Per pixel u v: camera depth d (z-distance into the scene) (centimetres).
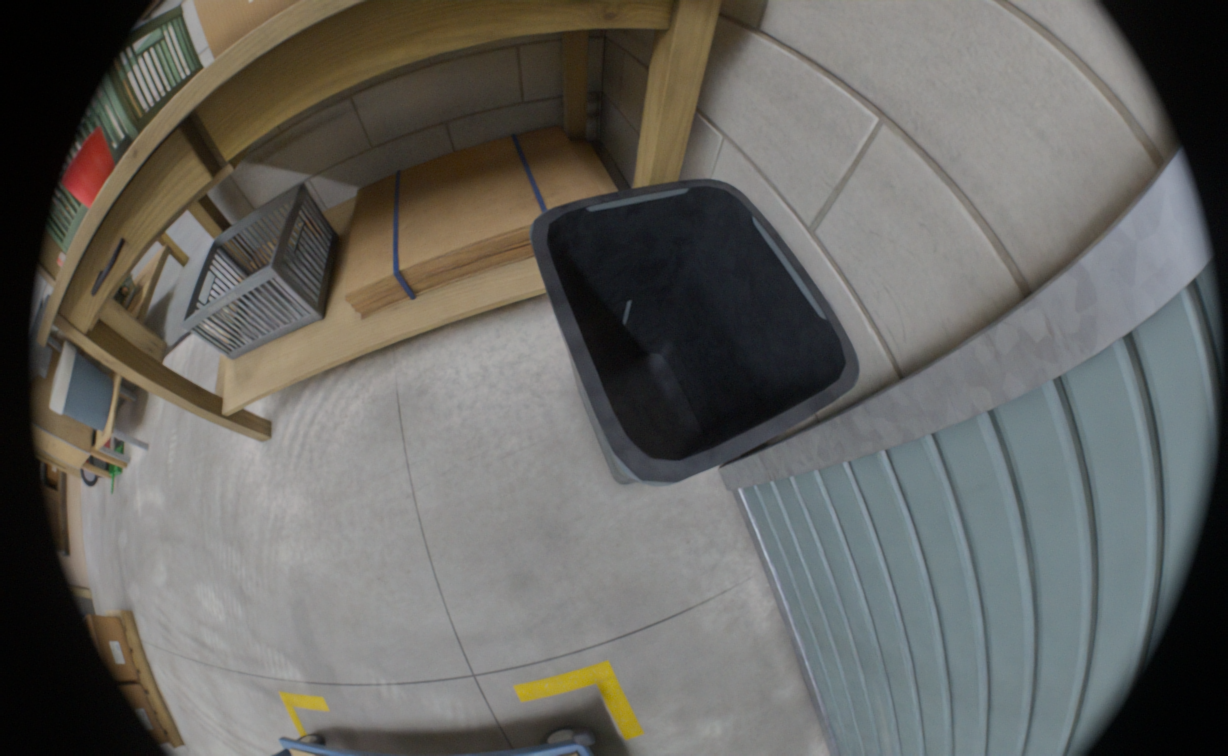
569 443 82.0
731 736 53.9
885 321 35.2
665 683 60.5
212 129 13.8
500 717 52.8
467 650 59.4
